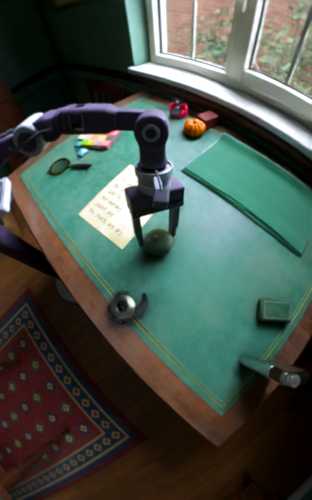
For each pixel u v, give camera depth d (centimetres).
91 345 122.0
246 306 42.4
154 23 54.4
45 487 75.5
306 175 56.4
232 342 39.7
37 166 64.3
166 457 90.2
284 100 48.8
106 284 46.3
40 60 98.0
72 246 50.5
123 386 111.2
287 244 46.8
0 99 87.5
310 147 46.9
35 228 53.7
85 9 52.8
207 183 54.7
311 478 64.7
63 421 100.8
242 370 37.2
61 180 59.9
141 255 48.4
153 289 45.3
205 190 54.5
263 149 60.8
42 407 104.2
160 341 40.9
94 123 27.2
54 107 141.5
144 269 47.1
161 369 38.7
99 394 109.1
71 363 117.2
